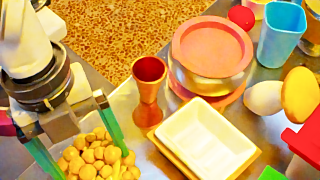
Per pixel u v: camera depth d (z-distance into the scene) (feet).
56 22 2.426
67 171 1.809
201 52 2.094
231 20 2.332
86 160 1.713
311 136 1.683
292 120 1.786
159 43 6.272
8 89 1.267
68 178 1.744
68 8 6.608
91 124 2.064
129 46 6.215
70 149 1.745
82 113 1.450
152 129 2.064
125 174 1.749
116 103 2.138
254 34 2.444
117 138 1.647
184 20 6.558
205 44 2.125
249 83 2.244
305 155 1.636
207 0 6.836
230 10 2.382
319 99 1.806
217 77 1.961
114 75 5.910
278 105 1.872
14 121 1.467
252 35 2.439
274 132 2.082
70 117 1.344
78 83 1.379
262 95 1.923
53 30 2.407
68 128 1.371
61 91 1.321
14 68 1.235
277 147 2.036
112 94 2.168
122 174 1.759
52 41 1.376
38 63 1.241
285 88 1.750
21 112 1.352
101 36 6.303
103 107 1.502
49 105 1.302
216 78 1.970
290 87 1.740
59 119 1.331
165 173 1.938
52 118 1.322
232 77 1.987
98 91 1.477
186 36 2.149
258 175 1.949
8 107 2.608
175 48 2.046
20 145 2.643
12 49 1.187
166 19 6.553
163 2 6.762
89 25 6.419
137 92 2.181
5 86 1.279
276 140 2.057
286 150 2.028
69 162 1.705
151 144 2.018
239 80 2.028
